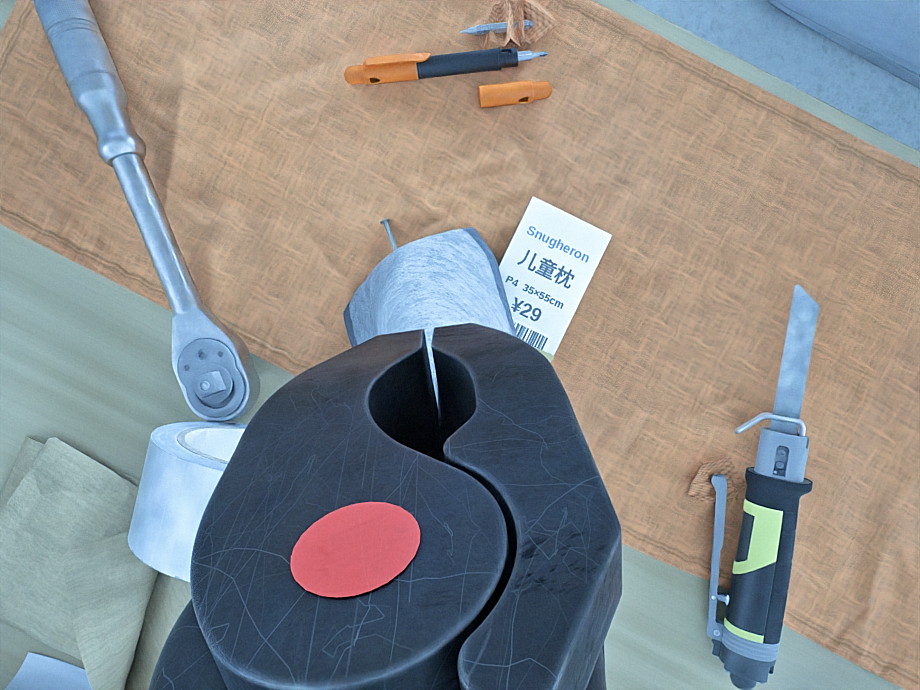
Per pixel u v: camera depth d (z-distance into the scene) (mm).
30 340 366
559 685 64
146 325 366
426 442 160
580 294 346
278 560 84
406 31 362
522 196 365
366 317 348
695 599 373
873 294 368
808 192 366
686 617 373
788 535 342
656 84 364
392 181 364
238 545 88
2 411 367
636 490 370
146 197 343
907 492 371
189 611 93
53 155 362
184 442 290
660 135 365
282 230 365
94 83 335
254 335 366
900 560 372
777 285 367
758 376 369
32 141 362
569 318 347
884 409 370
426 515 89
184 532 264
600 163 365
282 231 365
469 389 134
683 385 368
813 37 487
